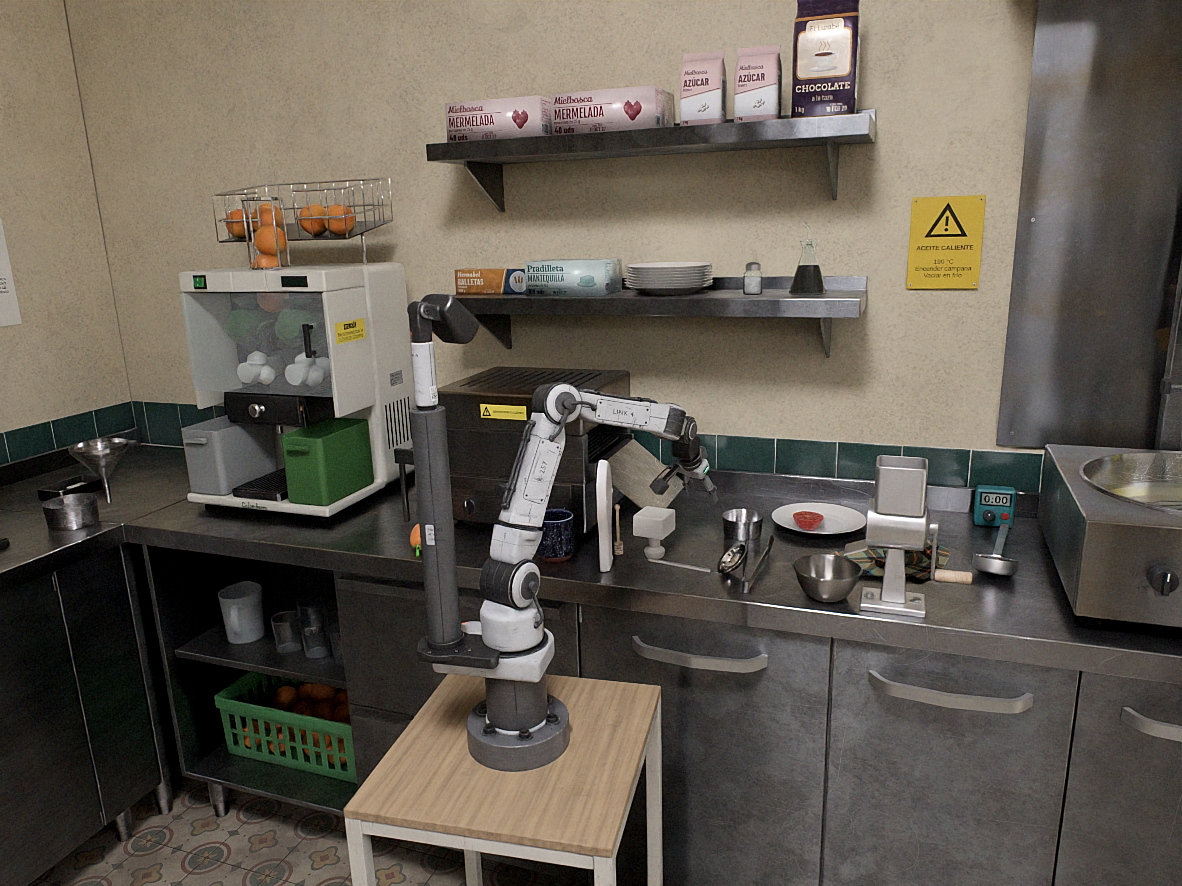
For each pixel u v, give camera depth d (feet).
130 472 8.493
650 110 6.102
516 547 4.338
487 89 7.202
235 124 8.162
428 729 4.837
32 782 6.466
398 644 6.366
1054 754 4.863
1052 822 4.965
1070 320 6.087
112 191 8.893
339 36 7.556
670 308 6.293
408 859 7.325
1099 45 5.632
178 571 7.495
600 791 4.267
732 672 5.450
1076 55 5.689
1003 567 5.342
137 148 8.641
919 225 6.275
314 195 8.051
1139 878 4.869
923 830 5.260
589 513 6.187
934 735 5.084
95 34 8.473
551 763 4.499
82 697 6.831
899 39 6.051
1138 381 6.033
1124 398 6.090
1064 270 6.023
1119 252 5.880
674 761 5.770
